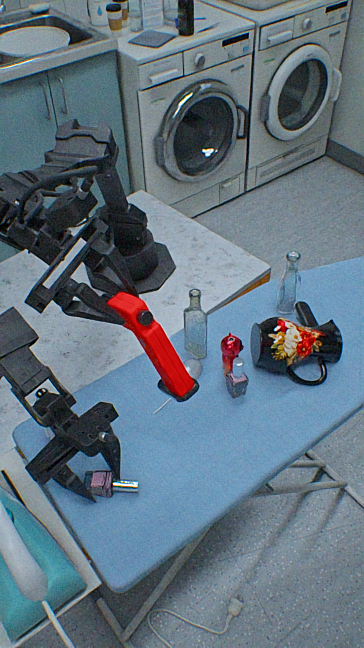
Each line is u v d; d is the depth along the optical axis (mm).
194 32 2285
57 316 1227
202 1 2573
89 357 1141
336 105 3013
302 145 3031
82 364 1129
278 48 2521
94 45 2080
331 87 2829
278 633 1504
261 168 2925
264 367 1036
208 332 1101
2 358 762
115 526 831
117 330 1192
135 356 1140
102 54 2145
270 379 1016
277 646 1483
